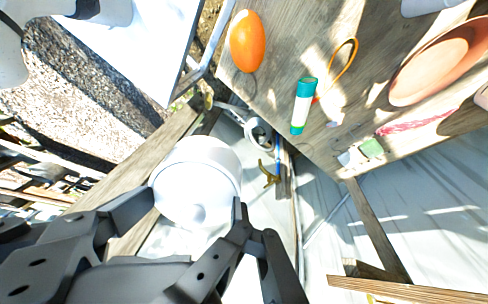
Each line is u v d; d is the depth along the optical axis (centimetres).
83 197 41.4
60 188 194.3
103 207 7.3
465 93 31.2
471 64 26.2
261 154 111.1
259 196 92.2
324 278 77.5
